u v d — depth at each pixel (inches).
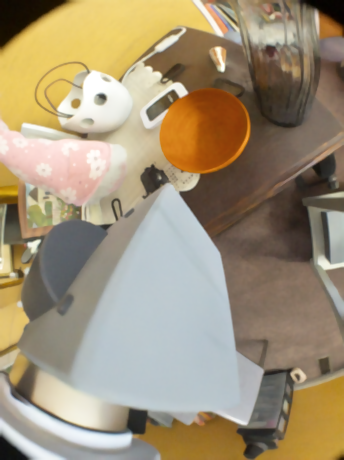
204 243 3.15
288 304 36.08
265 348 37.74
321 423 13.19
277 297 37.34
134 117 10.43
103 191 10.57
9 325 33.12
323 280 20.65
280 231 33.98
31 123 8.47
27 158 5.35
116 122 9.97
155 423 41.75
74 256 2.01
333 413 13.42
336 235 20.31
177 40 6.51
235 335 46.19
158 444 31.93
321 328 31.65
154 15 3.88
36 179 6.68
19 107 5.70
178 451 26.31
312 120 5.27
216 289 2.50
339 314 12.43
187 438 33.52
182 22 5.52
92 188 9.47
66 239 1.99
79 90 7.85
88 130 9.16
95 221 13.71
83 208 13.67
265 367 43.05
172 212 2.40
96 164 8.96
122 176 11.57
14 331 33.82
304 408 24.20
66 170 7.68
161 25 5.48
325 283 19.63
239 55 5.47
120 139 11.60
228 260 42.07
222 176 8.69
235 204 8.74
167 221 2.08
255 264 38.70
